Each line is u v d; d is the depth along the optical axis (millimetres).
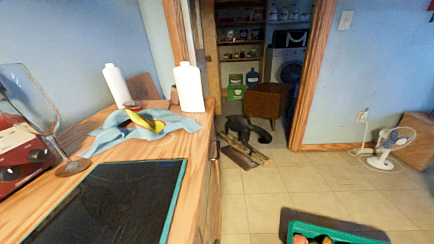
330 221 1027
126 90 675
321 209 1103
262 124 2295
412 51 1191
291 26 3172
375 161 1454
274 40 2834
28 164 299
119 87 639
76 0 600
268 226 1018
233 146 1646
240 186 1314
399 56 1209
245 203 1172
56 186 294
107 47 747
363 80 1305
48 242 198
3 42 394
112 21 791
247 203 1171
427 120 1271
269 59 3088
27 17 446
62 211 236
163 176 291
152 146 400
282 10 2905
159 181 280
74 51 581
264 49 3076
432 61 1227
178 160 330
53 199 268
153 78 1209
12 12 414
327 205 1127
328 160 1546
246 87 3171
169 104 663
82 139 449
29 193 282
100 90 692
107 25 755
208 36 2090
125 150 389
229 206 1157
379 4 1046
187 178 297
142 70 1054
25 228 226
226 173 1455
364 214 1058
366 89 1345
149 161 332
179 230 213
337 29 1117
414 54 1202
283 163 1538
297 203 1152
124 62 868
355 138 1610
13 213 248
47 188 291
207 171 476
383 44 1168
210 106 642
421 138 1321
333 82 1315
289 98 2123
